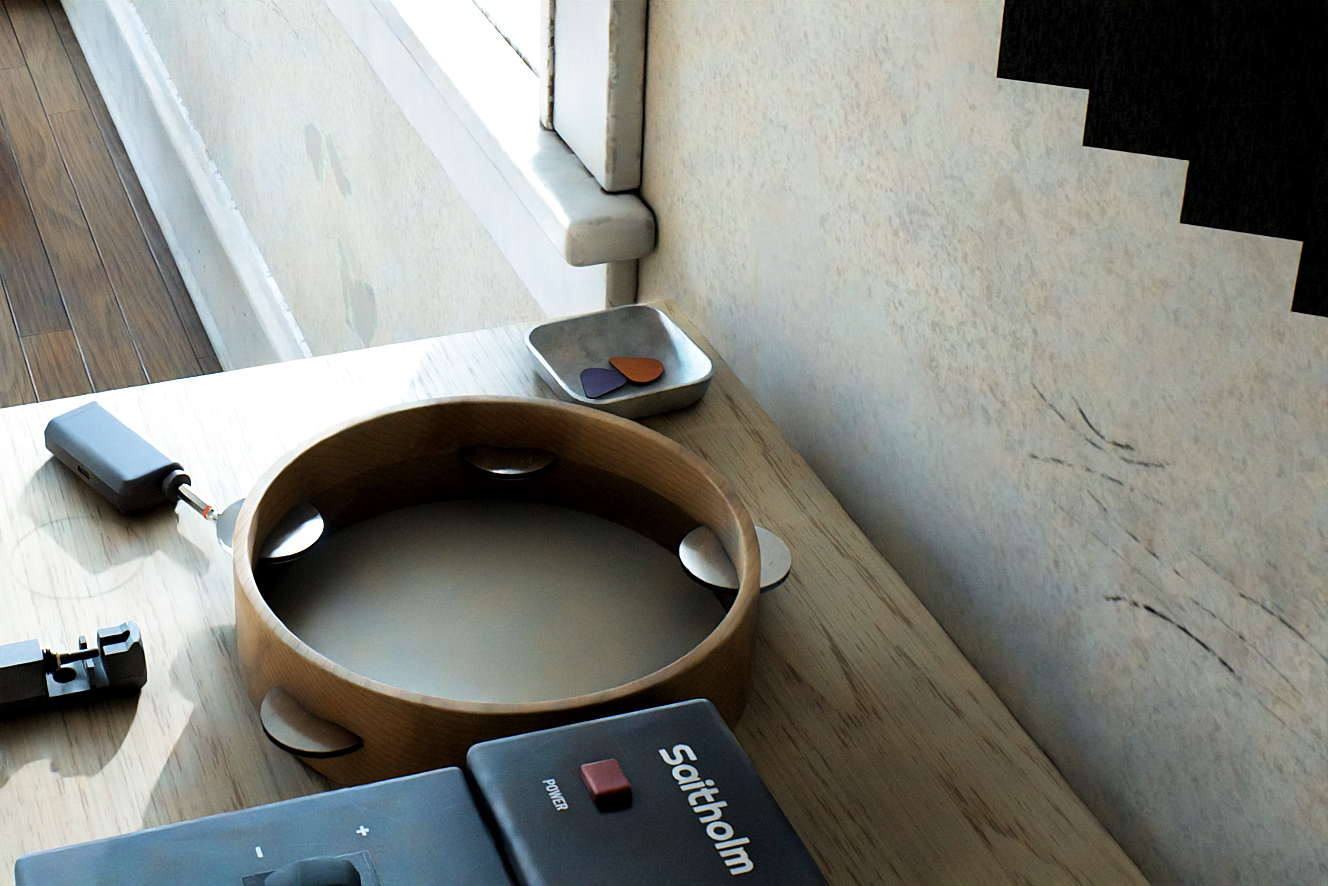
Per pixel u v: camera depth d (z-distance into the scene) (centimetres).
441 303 162.3
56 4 328.8
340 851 71.3
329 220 192.5
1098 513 82.0
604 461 94.9
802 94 101.0
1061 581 85.1
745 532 87.0
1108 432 80.7
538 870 69.3
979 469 90.0
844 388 100.8
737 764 73.0
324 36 185.6
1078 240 80.9
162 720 85.9
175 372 240.4
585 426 94.8
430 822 72.3
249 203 224.8
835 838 79.3
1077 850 78.4
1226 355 73.4
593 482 95.6
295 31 195.5
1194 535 76.4
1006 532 88.6
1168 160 75.0
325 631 90.2
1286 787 73.3
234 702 86.6
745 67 106.5
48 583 93.5
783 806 80.7
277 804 73.3
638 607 90.8
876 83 94.1
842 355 100.6
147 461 97.8
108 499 97.6
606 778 72.1
